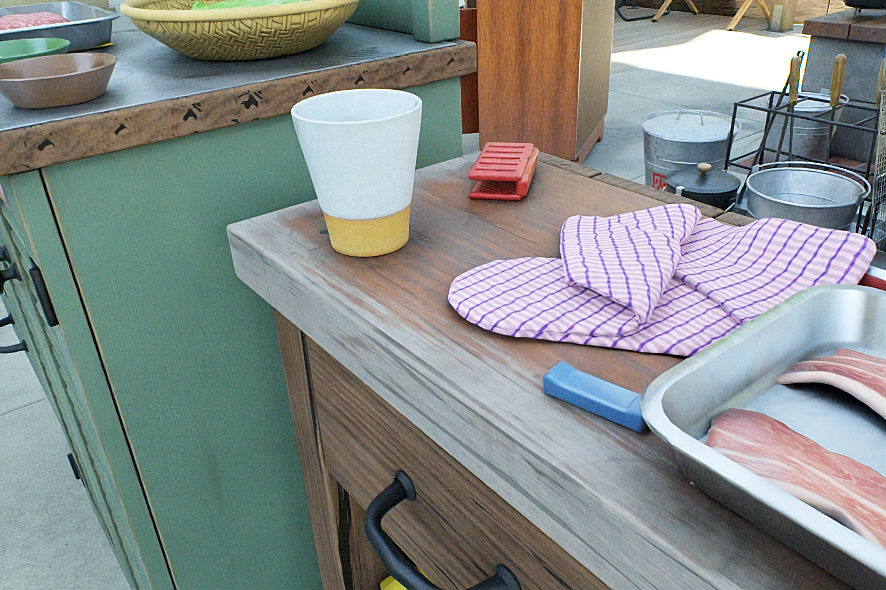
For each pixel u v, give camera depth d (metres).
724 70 3.980
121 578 1.144
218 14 0.575
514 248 0.471
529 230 0.494
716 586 0.243
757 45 4.529
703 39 4.724
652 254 0.404
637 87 3.734
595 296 0.393
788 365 0.335
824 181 1.896
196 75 0.599
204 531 0.714
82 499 1.301
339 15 0.636
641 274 0.384
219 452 0.691
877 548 0.213
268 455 0.729
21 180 0.506
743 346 0.313
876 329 0.342
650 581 0.269
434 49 0.661
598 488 0.281
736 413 0.302
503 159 0.564
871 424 0.300
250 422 0.700
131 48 0.727
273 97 0.580
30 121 0.491
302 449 0.609
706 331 0.366
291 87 0.586
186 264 0.602
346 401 0.494
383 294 0.424
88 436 0.745
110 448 0.622
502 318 0.378
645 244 0.416
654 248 0.410
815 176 1.907
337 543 0.624
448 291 0.424
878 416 0.304
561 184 0.568
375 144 0.422
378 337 0.388
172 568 0.706
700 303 0.390
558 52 2.369
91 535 1.225
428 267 0.452
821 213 1.709
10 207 0.563
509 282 0.412
